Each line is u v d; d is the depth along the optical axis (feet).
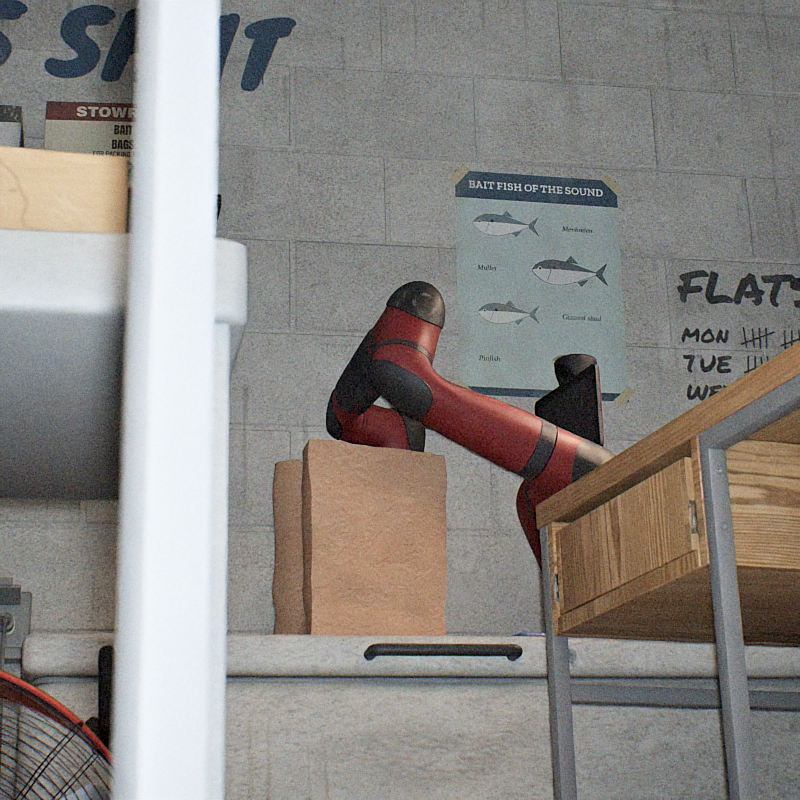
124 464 2.051
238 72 13.103
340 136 13.066
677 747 9.285
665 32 13.901
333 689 9.094
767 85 13.899
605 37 13.785
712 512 6.983
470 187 13.098
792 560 7.105
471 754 9.080
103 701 7.340
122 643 1.967
